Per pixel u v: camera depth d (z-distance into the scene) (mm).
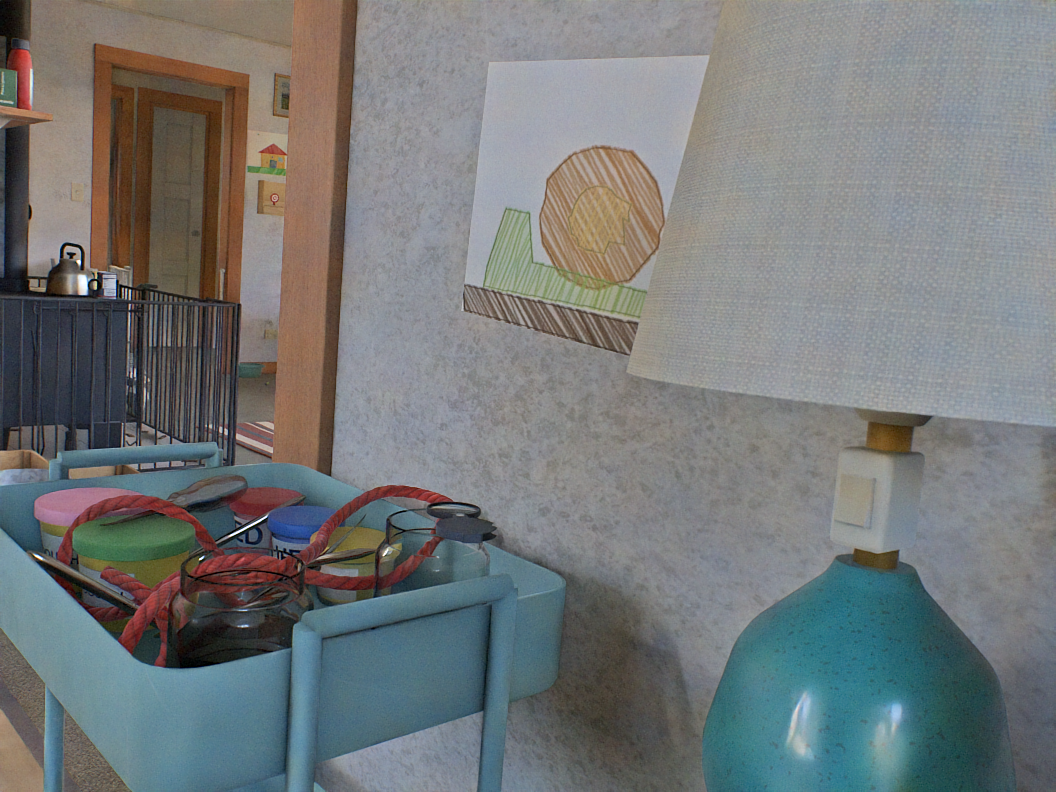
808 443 602
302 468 967
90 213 6350
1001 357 292
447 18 860
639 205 698
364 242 970
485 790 631
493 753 627
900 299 300
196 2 5980
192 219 8414
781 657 382
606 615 735
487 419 834
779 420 617
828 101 320
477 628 620
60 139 6163
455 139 856
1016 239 295
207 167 8429
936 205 300
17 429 4599
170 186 8245
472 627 617
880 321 301
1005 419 290
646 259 694
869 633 374
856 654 370
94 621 546
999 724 372
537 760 799
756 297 325
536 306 783
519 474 805
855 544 390
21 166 3963
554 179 763
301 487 970
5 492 810
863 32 316
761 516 629
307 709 525
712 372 334
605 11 718
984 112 300
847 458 392
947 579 539
